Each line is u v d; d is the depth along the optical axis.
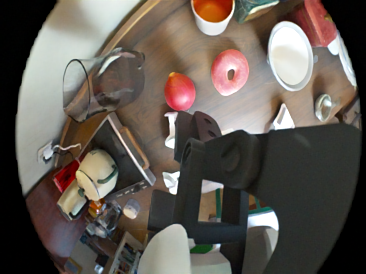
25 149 0.154
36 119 0.161
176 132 0.066
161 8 0.196
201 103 0.309
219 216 0.553
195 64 0.276
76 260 1.200
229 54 0.234
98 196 0.280
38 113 0.159
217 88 0.274
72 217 0.373
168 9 0.212
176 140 0.059
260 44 0.232
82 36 0.147
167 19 0.242
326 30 0.088
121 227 2.521
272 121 0.295
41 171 0.364
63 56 0.139
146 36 0.262
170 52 0.273
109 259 1.851
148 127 0.354
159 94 0.315
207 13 0.225
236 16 0.203
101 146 0.353
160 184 0.430
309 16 0.096
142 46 0.273
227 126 0.320
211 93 0.296
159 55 0.278
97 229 0.383
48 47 0.089
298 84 0.174
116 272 1.669
